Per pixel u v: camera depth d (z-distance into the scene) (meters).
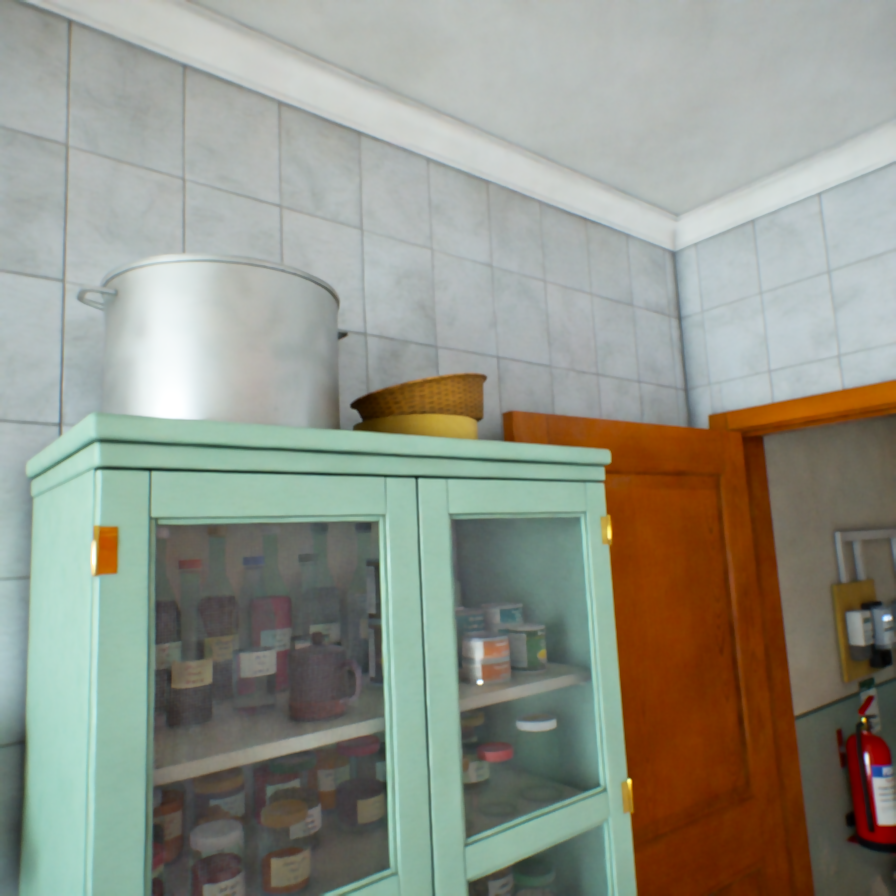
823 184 2.034
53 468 0.971
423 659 1.020
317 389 1.024
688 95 1.706
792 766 2.189
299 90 1.532
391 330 1.627
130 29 1.320
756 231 2.204
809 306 2.065
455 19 1.423
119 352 0.966
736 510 2.123
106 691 0.754
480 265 1.838
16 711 1.081
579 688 1.323
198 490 0.844
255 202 1.453
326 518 0.951
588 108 1.737
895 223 1.898
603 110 1.748
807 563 2.736
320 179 1.561
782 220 2.140
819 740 2.605
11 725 1.075
